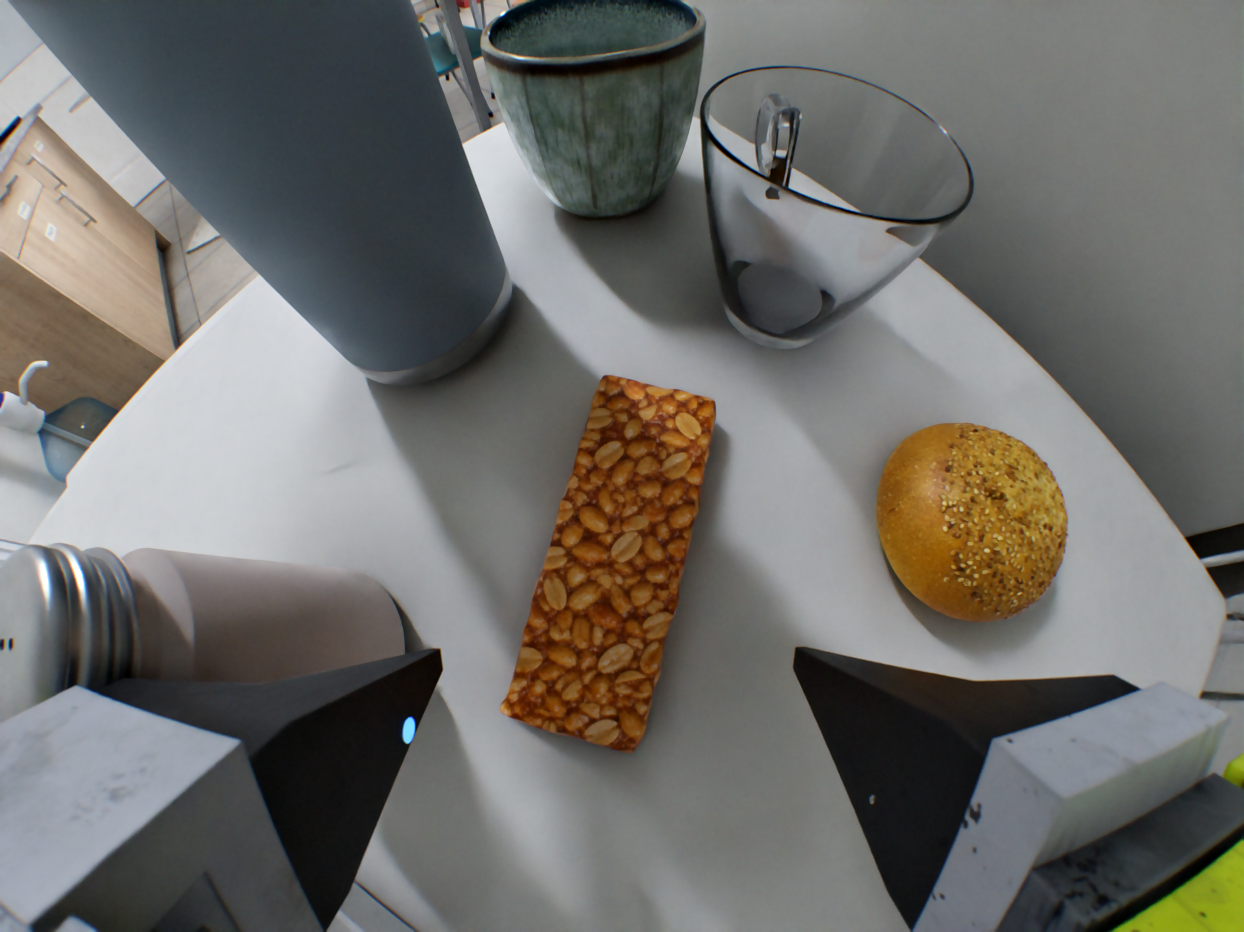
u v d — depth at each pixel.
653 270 0.184
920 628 0.132
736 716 0.129
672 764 0.125
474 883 0.114
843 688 0.074
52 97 1.034
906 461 0.131
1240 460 0.130
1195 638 0.115
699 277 0.182
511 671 0.137
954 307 0.173
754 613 0.138
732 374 0.166
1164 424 0.166
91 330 0.816
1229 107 0.065
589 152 0.145
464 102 1.667
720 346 0.170
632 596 0.128
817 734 0.125
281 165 0.071
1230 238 0.092
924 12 0.139
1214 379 0.128
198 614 0.066
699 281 0.181
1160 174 0.105
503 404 0.167
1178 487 0.172
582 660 0.123
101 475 0.173
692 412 0.146
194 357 0.191
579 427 0.162
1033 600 0.110
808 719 0.126
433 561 0.149
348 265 0.102
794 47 0.207
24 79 0.860
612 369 0.169
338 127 0.072
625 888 0.112
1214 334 0.119
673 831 0.118
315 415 0.172
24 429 0.657
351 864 0.052
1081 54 0.101
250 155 0.066
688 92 0.136
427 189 0.102
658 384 0.166
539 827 0.120
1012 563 0.105
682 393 0.149
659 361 0.169
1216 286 0.108
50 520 0.167
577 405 0.165
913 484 0.125
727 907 0.108
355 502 0.158
